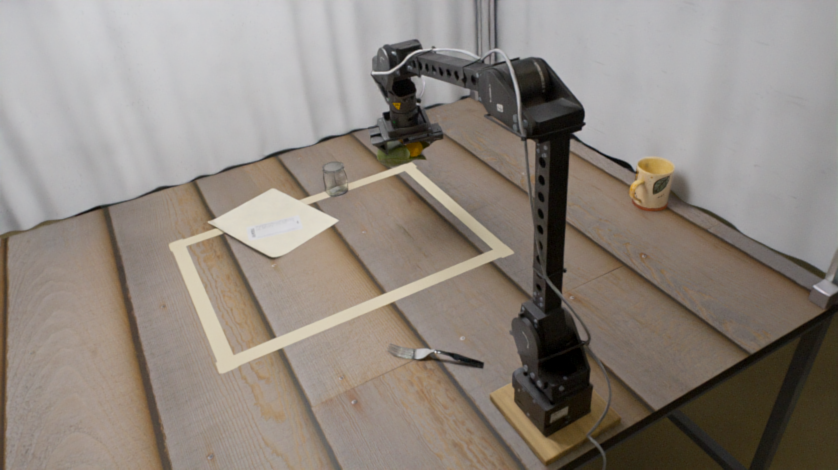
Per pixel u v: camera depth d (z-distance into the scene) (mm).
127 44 1578
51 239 1626
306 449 1043
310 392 1142
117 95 1634
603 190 1625
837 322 2356
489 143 1883
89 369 1231
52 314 1377
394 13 1888
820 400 2077
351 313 1309
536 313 954
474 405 1091
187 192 1774
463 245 1474
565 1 1729
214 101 1765
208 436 1079
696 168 1491
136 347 1272
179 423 1106
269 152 1930
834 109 1169
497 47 2100
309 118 1916
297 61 1810
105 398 1167
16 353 1284
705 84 1390
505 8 1964
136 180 1756
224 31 1675
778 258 1353
